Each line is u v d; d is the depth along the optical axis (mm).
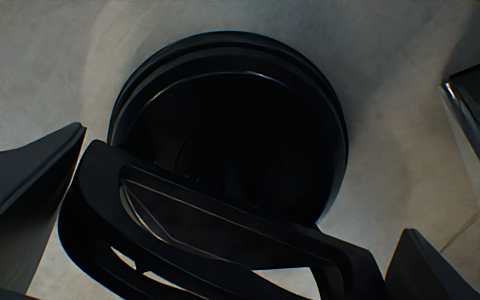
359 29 199
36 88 204
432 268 159
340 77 204
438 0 197
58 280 228
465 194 219
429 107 208
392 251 226
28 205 136
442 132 212
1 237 124
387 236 224
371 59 203
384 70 204
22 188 131
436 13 198
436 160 215
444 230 224
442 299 150
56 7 195
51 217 162
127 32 198
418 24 199
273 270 228
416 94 207
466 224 224
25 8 195
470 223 224
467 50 202
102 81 204
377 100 207
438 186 218
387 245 226
